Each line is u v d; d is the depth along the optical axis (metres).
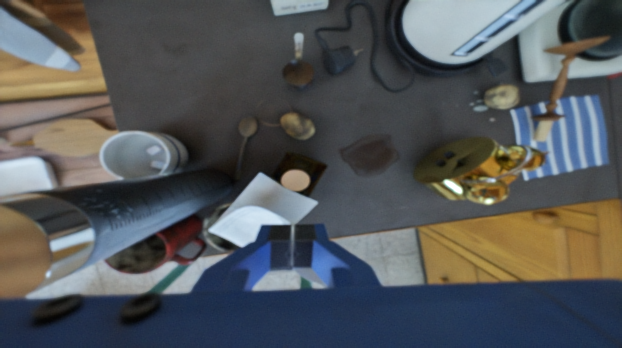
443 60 0.297
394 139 0.338
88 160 0.693
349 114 0.331
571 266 0.471
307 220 0.337
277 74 0.320
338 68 0.297
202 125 0.318
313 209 0.337
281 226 0.088
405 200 0.346
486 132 0.348
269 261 0.078
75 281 1.206
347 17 0.317
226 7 0.310
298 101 0.325
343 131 0.332
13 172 0.679
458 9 0.223
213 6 0.309
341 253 0.069
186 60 0.311
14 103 0.668
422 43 0.282
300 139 0.329
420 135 0.341
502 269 0.662
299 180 0.176
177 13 0.306
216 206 0.326
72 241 0.098
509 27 0.227
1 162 0.676
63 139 0.649
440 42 0.267
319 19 0.320
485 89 0.343
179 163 0.273
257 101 0.321
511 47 0.342
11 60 0.468
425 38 0.273
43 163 0.653
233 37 0.313
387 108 0.335
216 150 0.321
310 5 0.306
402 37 0.302
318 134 0.330
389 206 0.345
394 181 0.343
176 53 0.309
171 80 0.311
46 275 0.090
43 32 0.337
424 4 0.249
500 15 0.211
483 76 0.342
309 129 0.292
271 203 0.215
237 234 0.206
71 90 0.654
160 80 0.310
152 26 0.305
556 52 0.285
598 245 0.417
